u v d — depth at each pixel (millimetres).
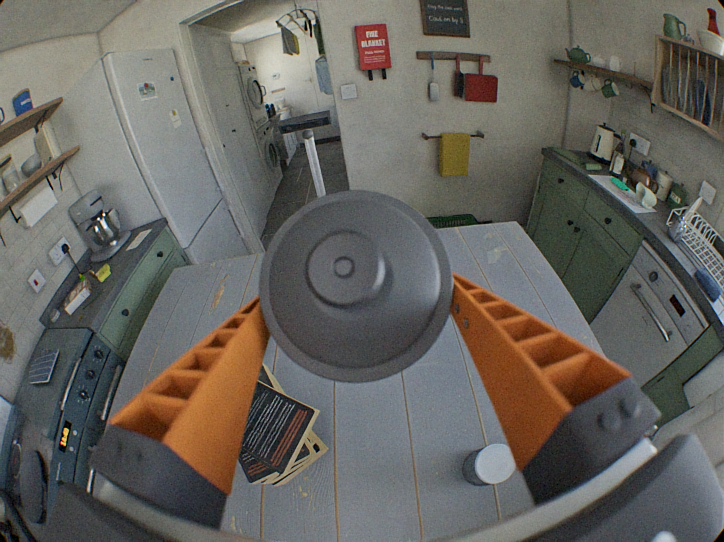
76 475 259
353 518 287
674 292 437
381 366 80
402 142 1558
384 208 85
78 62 542
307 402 459
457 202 1888
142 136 839
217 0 771
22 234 462
